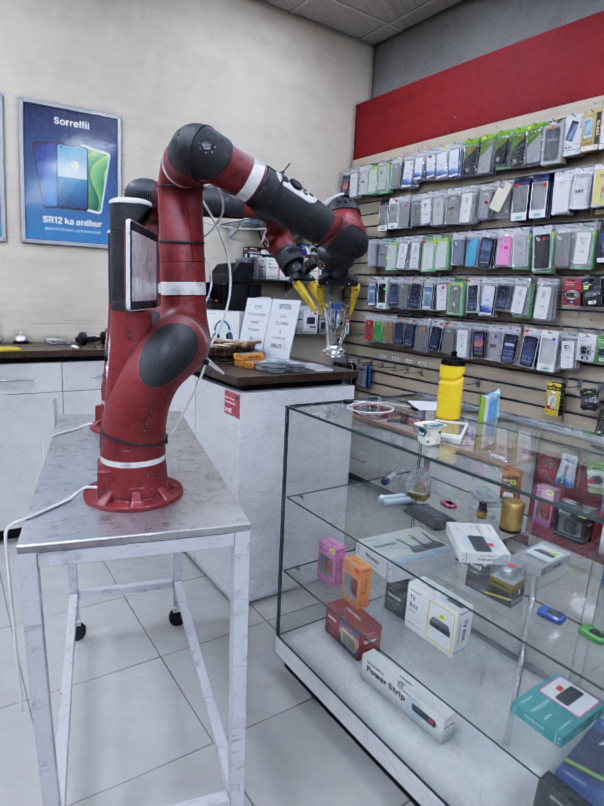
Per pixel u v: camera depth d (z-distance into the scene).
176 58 3.067
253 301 2.657
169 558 2.624
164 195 1.175
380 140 3.656
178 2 3.007
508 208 2.854
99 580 2.387
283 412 2.175
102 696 1.693
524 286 2.743
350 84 3.773
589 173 2.391
